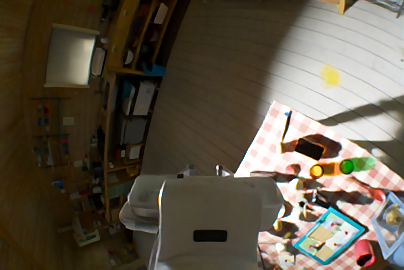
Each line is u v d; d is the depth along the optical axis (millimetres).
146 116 2673
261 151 667
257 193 85
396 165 611
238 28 1397
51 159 1856
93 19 1481
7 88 872
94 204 2749
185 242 84
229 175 230
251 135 1461
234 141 1589
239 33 1401
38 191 1829
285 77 1186
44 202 2025
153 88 2246
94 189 2660
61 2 1017
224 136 1663
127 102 2150
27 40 963
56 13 1062
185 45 1917
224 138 1665
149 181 196
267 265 654
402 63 485
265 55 1270
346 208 424
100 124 2229
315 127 508
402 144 577
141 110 2331
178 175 212
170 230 84
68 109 1912
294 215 544
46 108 1568
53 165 2045
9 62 785
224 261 78
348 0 641
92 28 1553
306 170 540
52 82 1504
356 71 781
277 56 1199
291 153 579
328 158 480
